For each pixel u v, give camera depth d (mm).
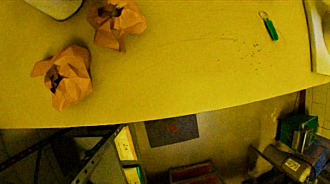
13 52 161
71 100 157
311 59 219
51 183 433
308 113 1108
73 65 141
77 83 147
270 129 1243
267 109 1210
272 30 191
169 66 194
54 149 519
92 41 180
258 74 208
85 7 172
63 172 535
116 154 557
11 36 156
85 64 155
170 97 198
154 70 193
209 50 196
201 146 1178
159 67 193
